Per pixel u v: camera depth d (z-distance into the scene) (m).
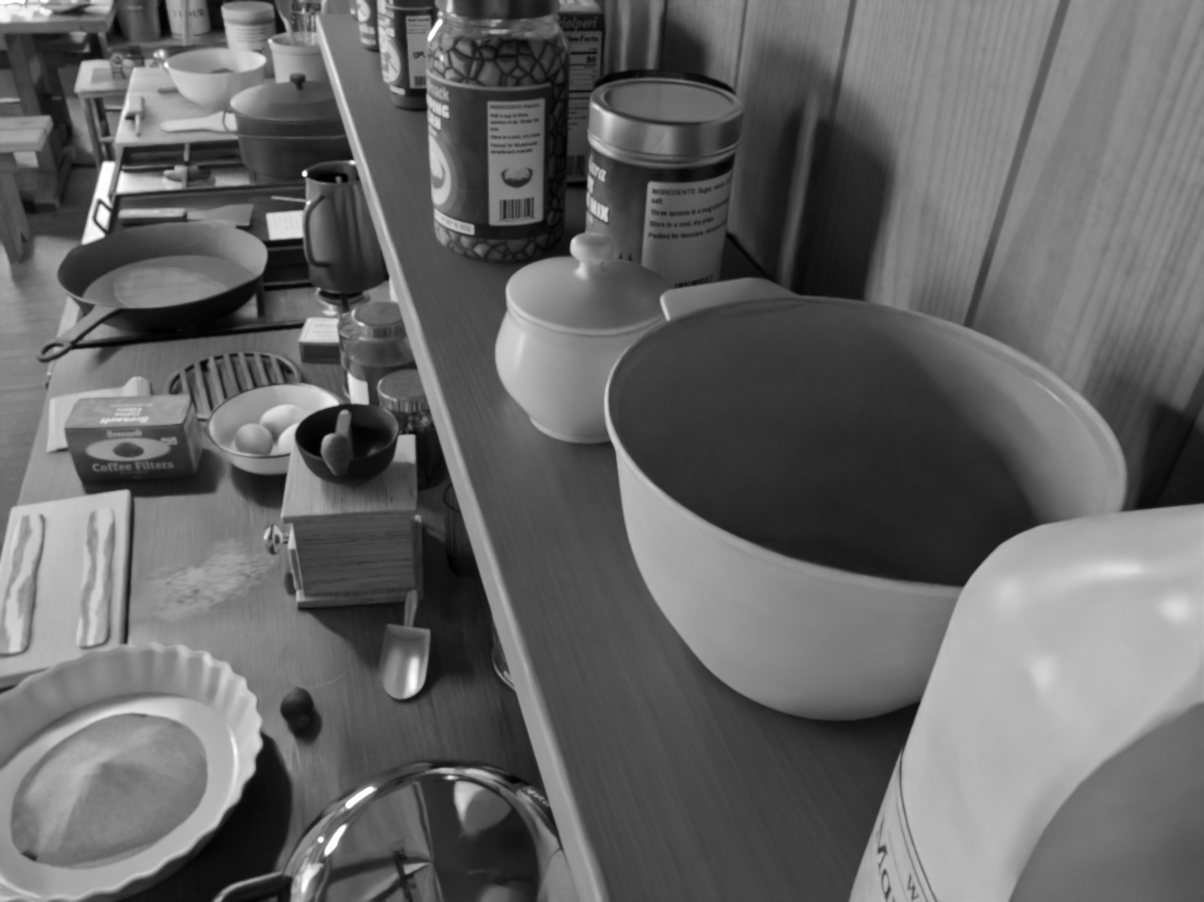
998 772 0.189
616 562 0.413
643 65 0.821
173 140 2.181
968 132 0.446
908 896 0.230
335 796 0.854
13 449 2.752
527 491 0.450
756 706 0.354
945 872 0.212
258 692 0.942
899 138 0.496
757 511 0.419
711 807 0.319
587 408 0.451
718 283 0.404
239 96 2.040
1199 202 0.337
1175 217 0.347
